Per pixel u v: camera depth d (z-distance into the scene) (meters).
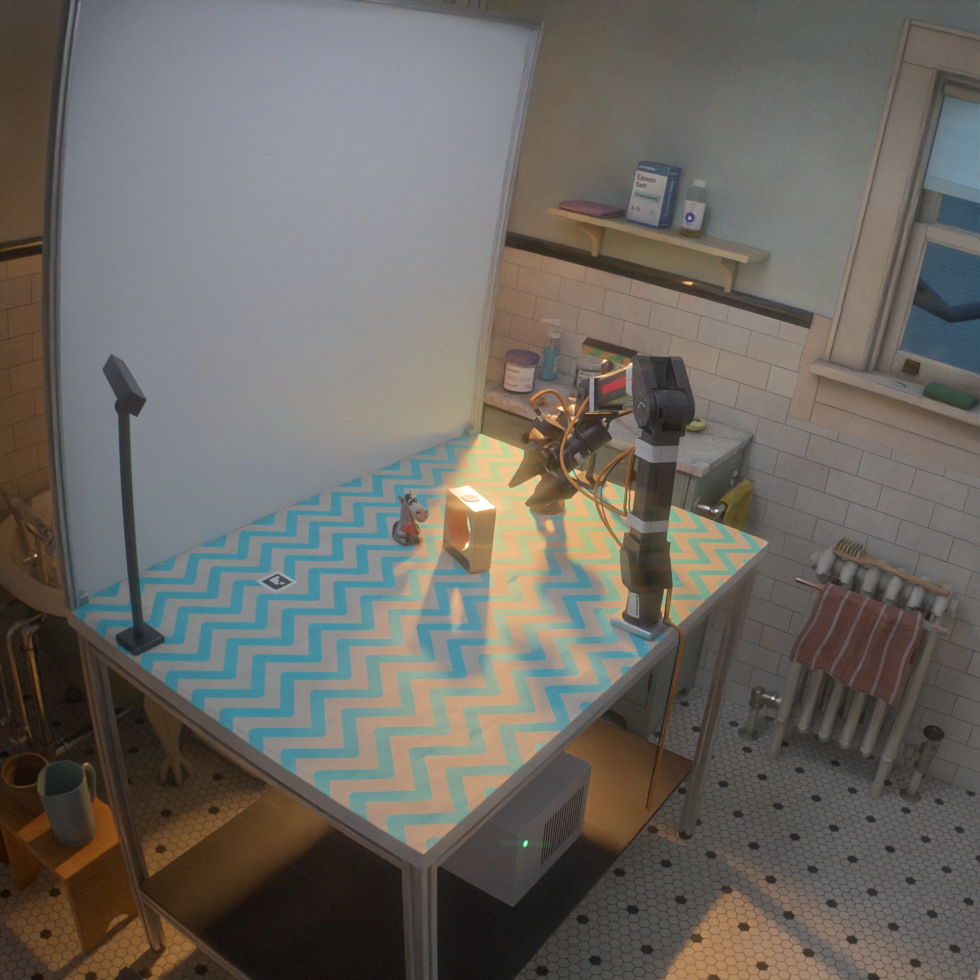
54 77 1.003
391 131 1.710
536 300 2.880
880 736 2.771
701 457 2.517
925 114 2.336
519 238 2.822
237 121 1.354
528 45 1.989
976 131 2.341
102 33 1.046
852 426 2.668
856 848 2.553
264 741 1.207
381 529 1.819
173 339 1.395
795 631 2.919
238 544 1.637
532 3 2.605
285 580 1.574
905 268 2.549
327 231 1.655
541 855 1.882
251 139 1.398
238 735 1.201
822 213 2.529
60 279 1.142
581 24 2.579
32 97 1.746
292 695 1.312
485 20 1.824
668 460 1.628
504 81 1.969
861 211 2.464
